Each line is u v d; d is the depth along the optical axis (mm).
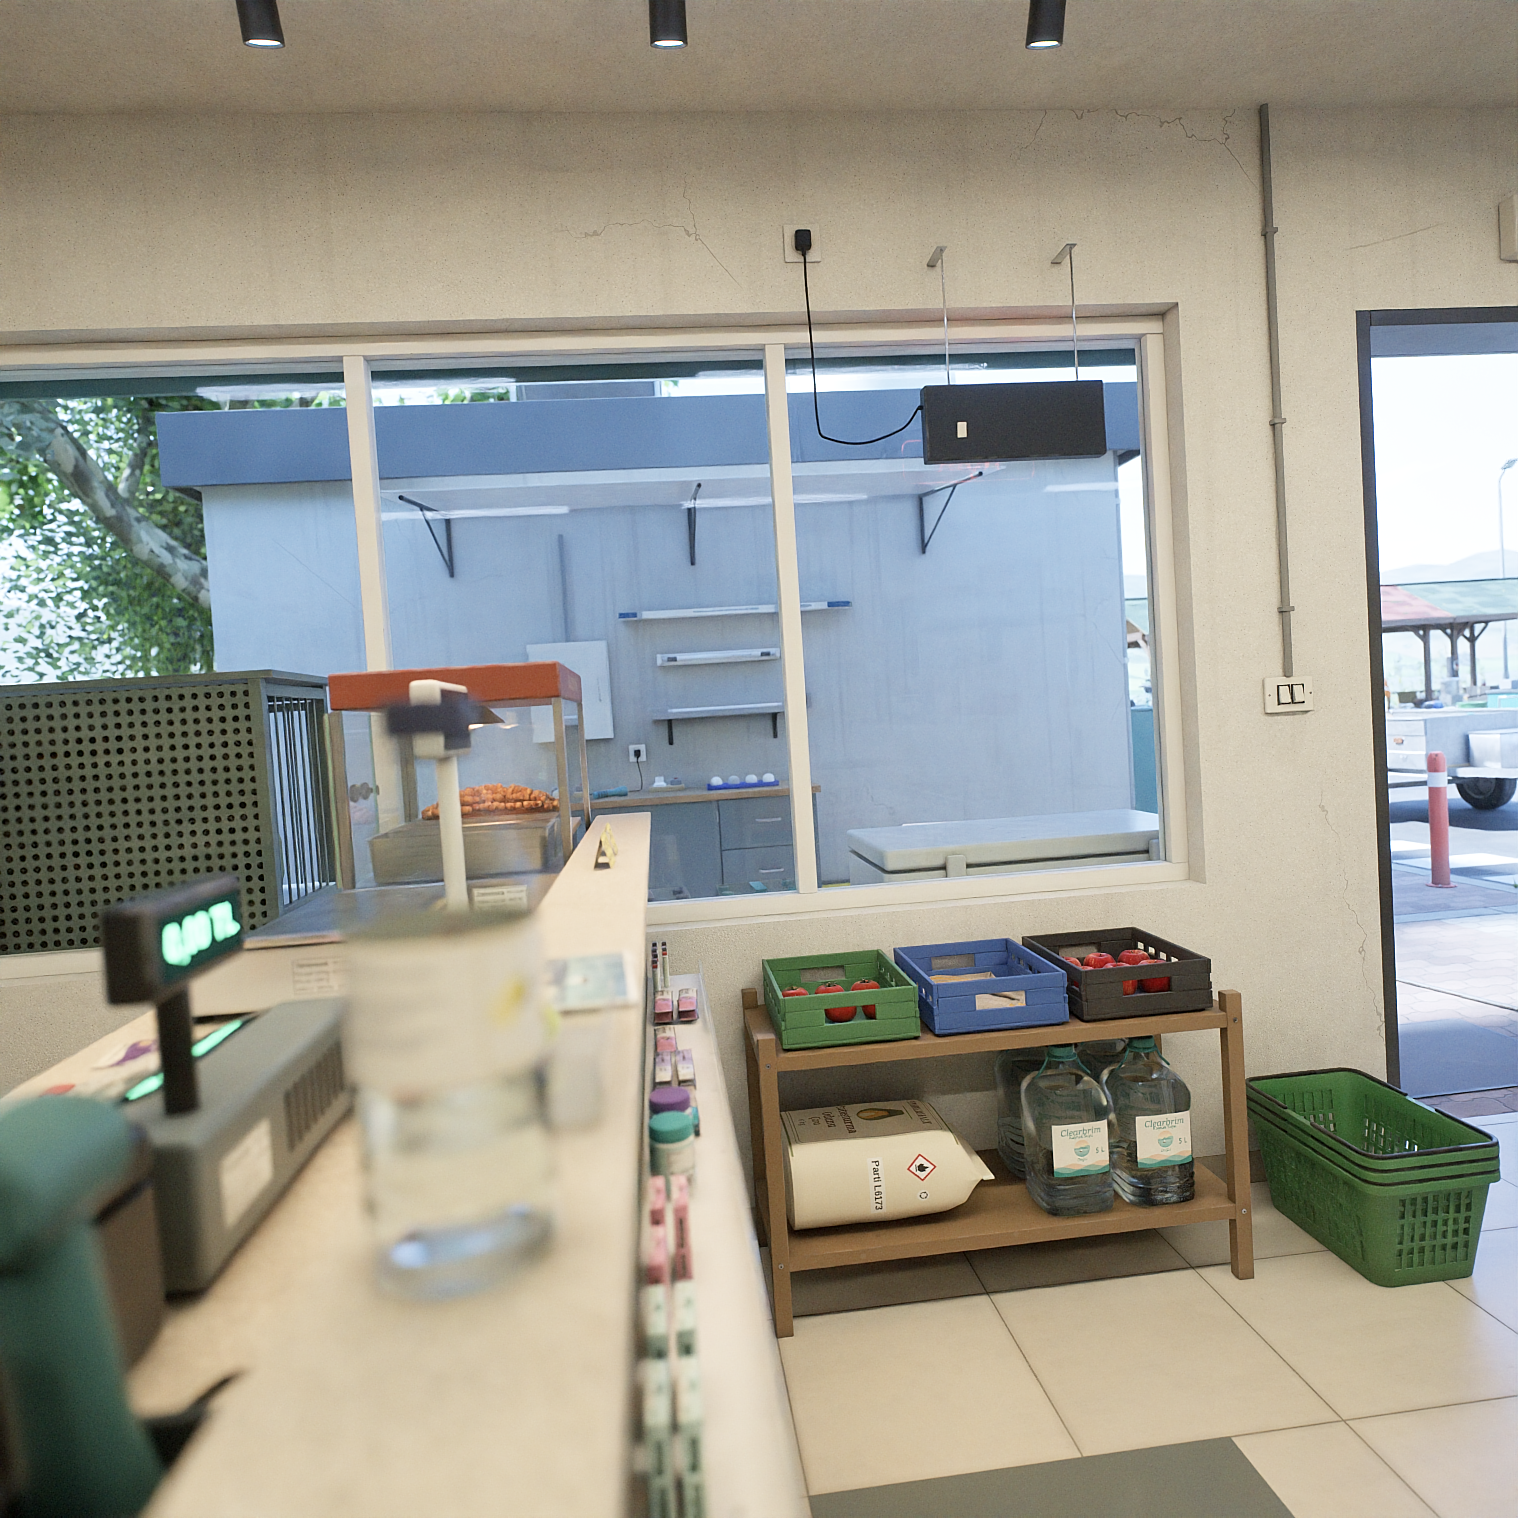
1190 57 2084
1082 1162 1962
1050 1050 2024
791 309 2193
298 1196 698
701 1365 784
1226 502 2307
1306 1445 1541
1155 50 2054
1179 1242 2130
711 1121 1260
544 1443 252
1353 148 2311
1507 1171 2342
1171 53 2067
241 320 2079
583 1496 234
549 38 1902
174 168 2057
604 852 1432
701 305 2173
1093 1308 1920
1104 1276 2024
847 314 2230
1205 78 2159
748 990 2206
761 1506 640
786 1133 2028
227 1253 597
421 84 2012
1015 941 2289
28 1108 365
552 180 2133
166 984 576
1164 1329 1843
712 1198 1057
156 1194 564
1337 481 2332
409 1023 312
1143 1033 1945
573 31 1887
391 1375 283
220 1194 594
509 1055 325
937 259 2188
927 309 2231
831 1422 1658
